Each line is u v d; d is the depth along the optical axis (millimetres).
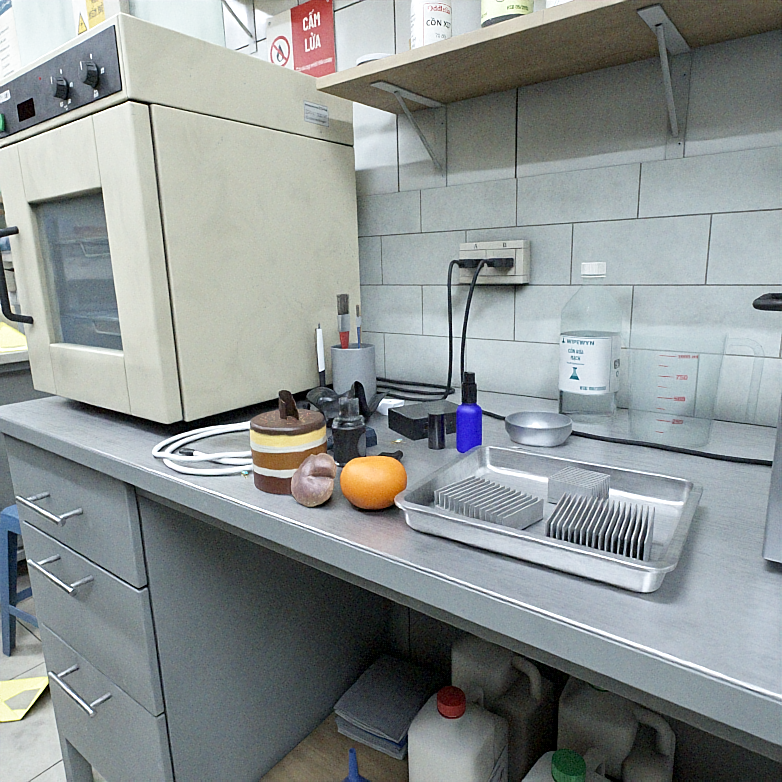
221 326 872
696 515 541
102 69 746
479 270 909
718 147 788
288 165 943
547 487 610
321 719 1182
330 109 1005
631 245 876
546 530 457
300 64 1206
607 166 879
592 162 891
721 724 364
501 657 1022
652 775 854
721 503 565
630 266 882
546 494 592
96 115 776
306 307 1010
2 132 964
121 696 933
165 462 716
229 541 939
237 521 608
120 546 828
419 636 1313
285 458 608
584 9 658
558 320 968
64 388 1005
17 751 1339
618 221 880
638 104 837
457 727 859
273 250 937
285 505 590
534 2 899
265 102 892
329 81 900
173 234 793
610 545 457
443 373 1131
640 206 858
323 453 605
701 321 837
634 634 373
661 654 355
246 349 915
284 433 603
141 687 877
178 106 779
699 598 410
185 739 912
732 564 454
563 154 916
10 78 914
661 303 865
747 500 571
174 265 799
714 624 381
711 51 772
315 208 1002
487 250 992
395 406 920
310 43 1179
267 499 606
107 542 853
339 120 1025
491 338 1052
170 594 861
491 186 996
